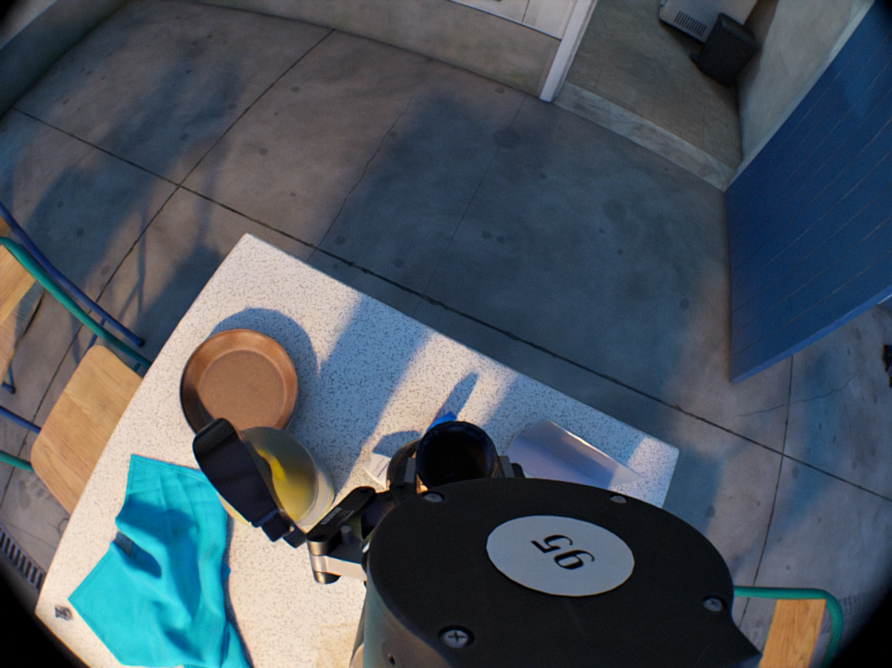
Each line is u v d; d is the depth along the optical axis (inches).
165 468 17.95
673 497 49.62
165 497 17.31
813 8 57.25
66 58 67.94
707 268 65.49
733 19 83.27
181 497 17.52
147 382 19.52
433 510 2.95
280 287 22.82
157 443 18.40
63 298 25.41
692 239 67.44
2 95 56.30
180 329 20.98
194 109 64.32
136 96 64.41
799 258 48.32
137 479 17.38
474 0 63.96
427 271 57.75
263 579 16.76
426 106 70.36
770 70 74.81
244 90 67.28
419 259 58.30
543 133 71.63
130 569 14.40
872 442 57.01
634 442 22.07
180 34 73.04
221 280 22.45
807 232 47.50
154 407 19.09
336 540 7.16
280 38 74.42
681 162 75.01
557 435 18.95
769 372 59.41
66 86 64.16
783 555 47.05
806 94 50.45
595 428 22.13
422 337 22.87
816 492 51.79
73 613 13.23
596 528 2.82
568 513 3.05
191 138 61.68
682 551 2.49
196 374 19.83
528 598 2.06
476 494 3.26
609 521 2.94
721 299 63.44
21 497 35.52
